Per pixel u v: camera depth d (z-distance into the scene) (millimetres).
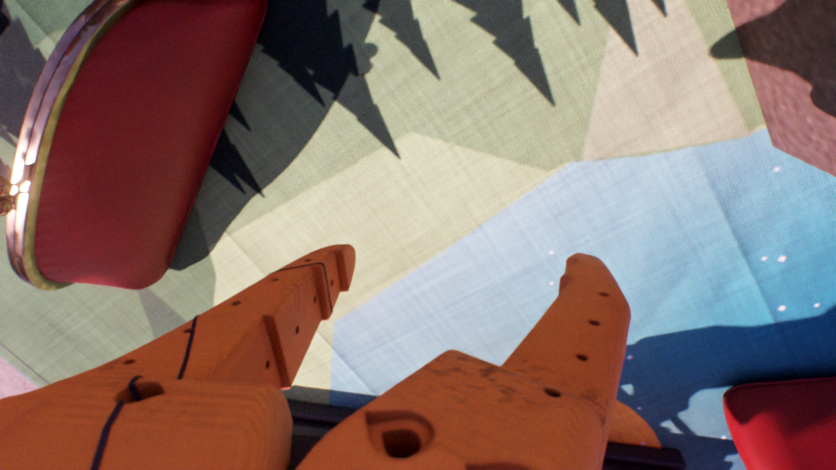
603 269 92
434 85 201
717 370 248
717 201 208
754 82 183
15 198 156
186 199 226
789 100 164
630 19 180
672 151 201
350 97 207
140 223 206
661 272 227
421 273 244
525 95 198
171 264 262
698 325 238
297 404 294
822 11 126
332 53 200
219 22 172
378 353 272
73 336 298
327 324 267
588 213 218
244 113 217
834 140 149
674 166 203
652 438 276
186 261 260
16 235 164
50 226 173
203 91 185
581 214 219
